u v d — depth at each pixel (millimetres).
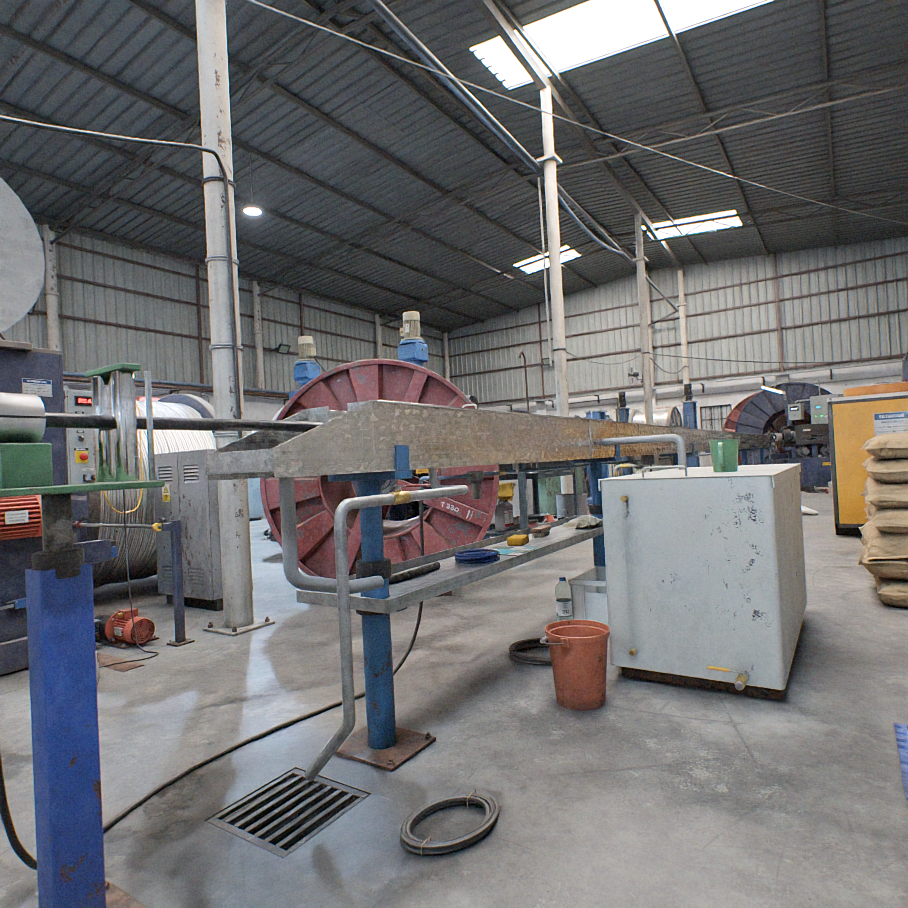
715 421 16586
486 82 8466
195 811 1561
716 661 2101
